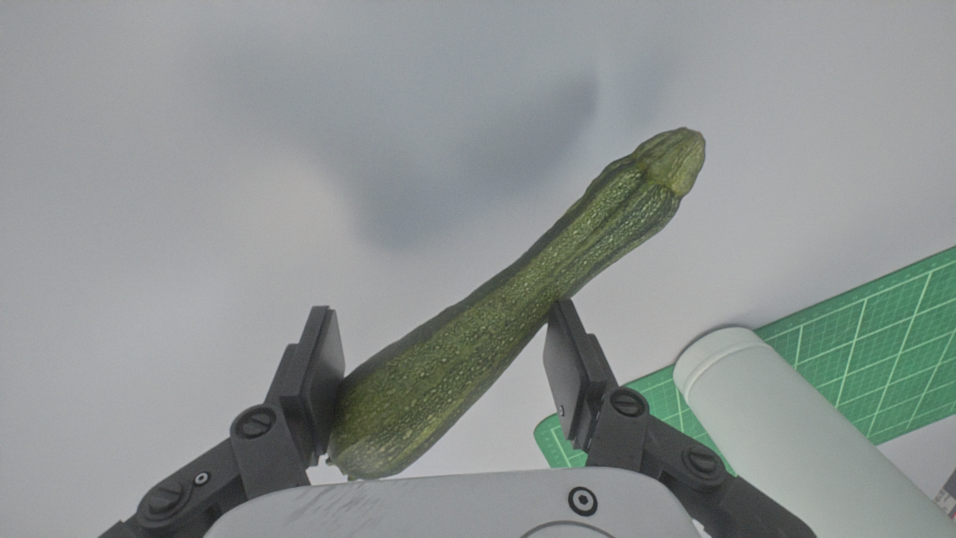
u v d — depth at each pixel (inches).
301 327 8.85
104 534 3.61
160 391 9.00
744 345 11.04
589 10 6.63
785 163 9.12
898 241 11.40
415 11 6.15
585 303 10.22
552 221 8.69
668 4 6.82
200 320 8.25
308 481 3.76
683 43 7.23
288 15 5.86
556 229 6.52
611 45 6.99
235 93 6.25
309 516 3.25
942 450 21.42
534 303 6.05
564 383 5.46
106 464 9.85
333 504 3.33
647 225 6.14
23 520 10.31
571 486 3.54
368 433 5.28
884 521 7.66
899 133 9.33
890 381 15.72
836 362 14.11
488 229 8.48
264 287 8.14
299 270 8.10
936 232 11.53
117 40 5.62
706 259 10.25
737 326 12.01
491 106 7.14
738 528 3.91
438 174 7.61
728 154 8.68
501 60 6.77
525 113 7.32
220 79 6.11
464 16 6.32
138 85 5.95
